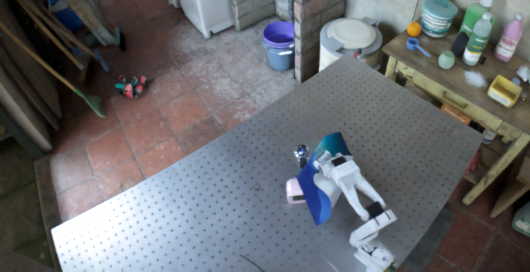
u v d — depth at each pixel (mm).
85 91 1867
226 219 650
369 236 530
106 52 2274
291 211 685
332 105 1021
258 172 785
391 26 1875
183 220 630
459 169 777
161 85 2019
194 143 1631
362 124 949
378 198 495
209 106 1894
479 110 1084
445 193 713
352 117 975
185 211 654
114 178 1335
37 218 993
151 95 1928
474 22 1271
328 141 868
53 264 823
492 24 1232
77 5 2006
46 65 1387
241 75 2170
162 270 501
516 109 989
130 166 1424
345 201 713
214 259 550
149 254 530
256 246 593
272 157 833
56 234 501
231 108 1894
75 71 2030
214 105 1905
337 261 556
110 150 1489
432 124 937
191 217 641
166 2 3033
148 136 1628
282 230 636
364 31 1651
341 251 579
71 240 502
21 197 1058
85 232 534
